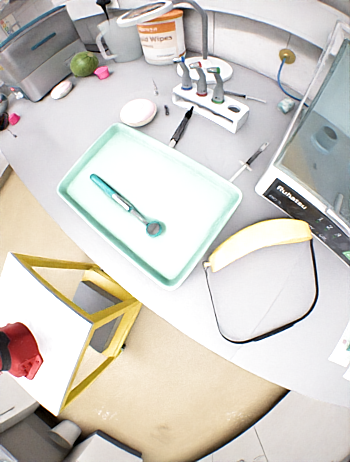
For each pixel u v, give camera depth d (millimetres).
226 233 276
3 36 484
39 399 330
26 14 309
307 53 219
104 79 408
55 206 319
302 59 243
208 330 245
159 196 298
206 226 279
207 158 308
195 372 981
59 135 367
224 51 359
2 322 407
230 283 258
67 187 323
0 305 422
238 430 784
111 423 887
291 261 254
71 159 342
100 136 324
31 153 369
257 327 237
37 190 336
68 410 925
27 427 578
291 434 416
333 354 198
